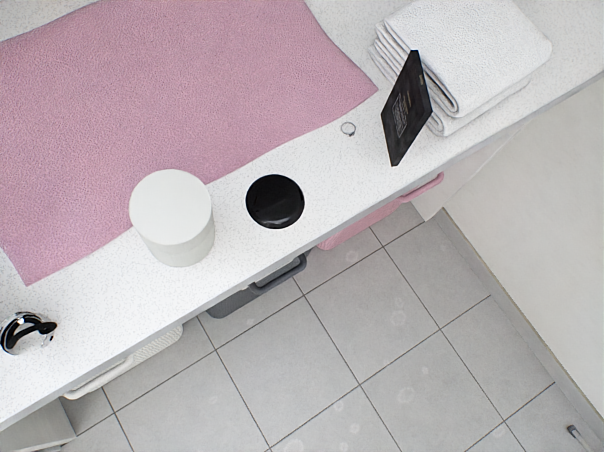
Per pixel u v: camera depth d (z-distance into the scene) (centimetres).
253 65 69.3
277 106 67.5
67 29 67.6
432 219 164.9
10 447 98.1
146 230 49.7
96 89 65.4
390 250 159.8
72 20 68.2
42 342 55.3
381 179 66.2
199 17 70.8
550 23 77.8
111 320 56.8
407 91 58.9
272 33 71.3
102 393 137.4
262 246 61.4
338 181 65.4
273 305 150.0
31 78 64.9
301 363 145.5
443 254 161.4
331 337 148.9
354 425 141.7
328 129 67.8
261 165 65.0
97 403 136.5
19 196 59.7
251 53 69.9
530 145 114.3
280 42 70.9
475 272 159.6
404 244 161.0
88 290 57.6
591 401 142.9
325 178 65.4
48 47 66.5
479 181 136.4
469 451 143.0
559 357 145.2
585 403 144.4
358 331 150.3
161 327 57.1
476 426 145.3
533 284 138.5
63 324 56.1
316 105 68.2
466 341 153.0
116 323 56.7
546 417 148.4
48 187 60.5
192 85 67.2
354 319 151.4
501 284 151.7
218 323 146.6
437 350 151.1
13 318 53.6
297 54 70.5
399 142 63.0
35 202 59.7
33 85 64.6
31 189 60.2
